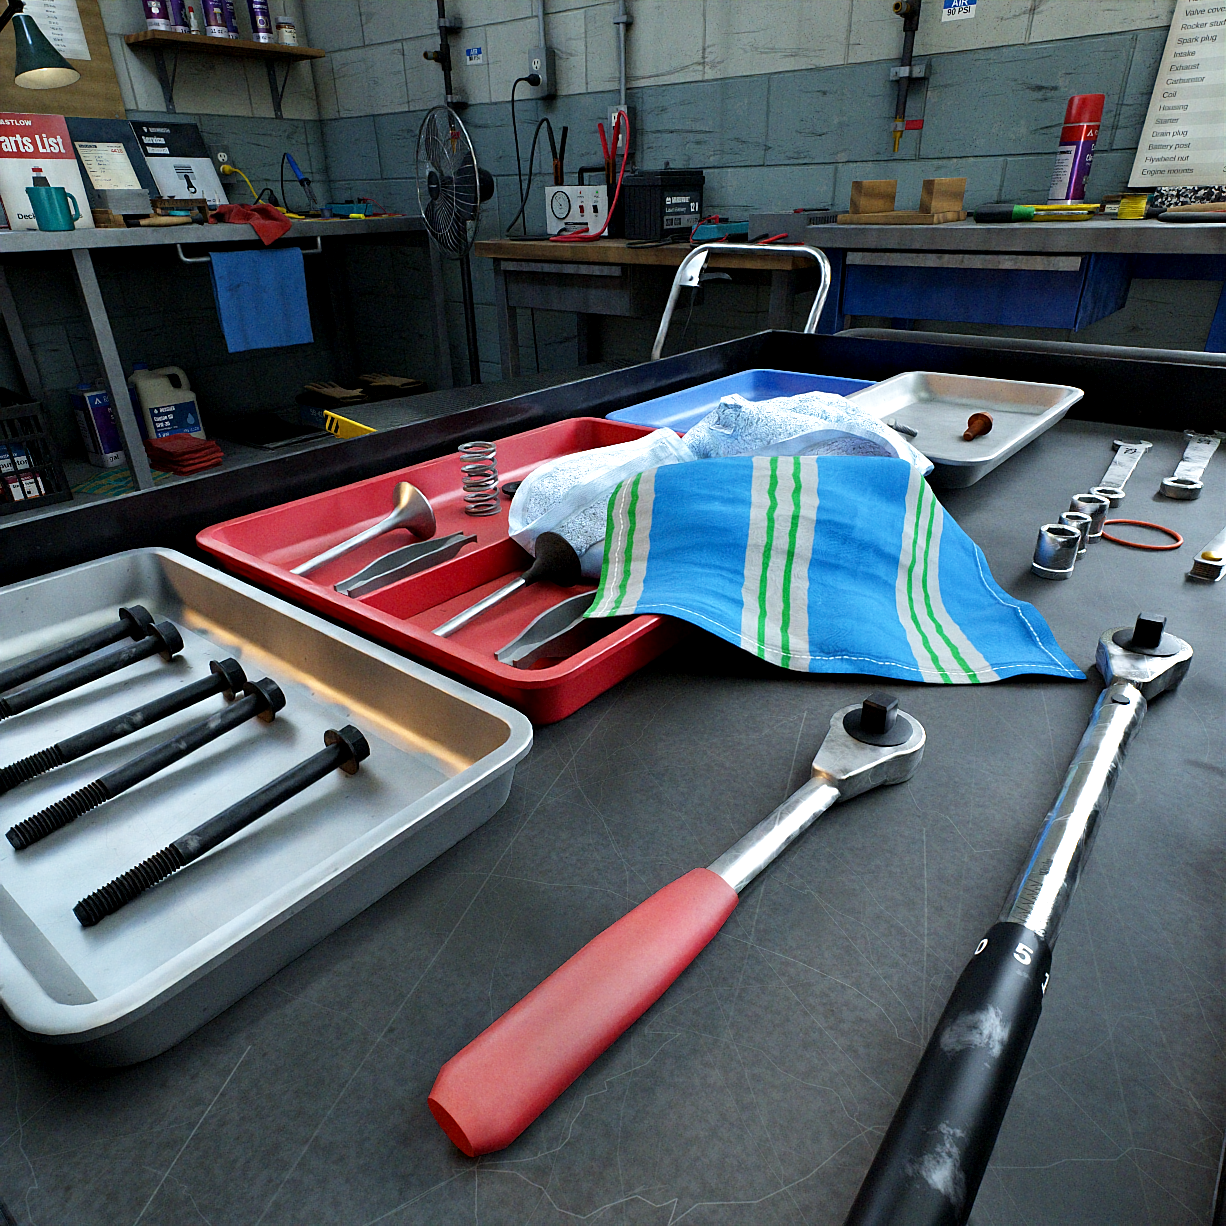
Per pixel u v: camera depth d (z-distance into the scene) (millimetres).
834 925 234
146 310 2999
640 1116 188
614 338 2770
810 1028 206
